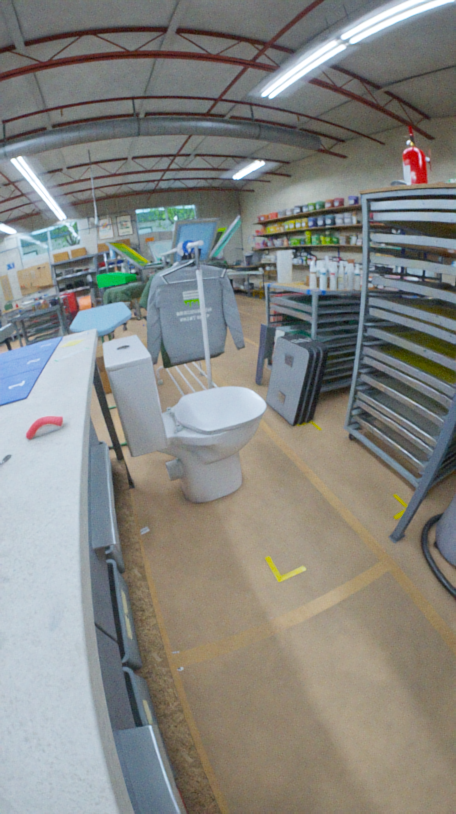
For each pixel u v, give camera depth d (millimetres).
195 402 1357
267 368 2868
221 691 683
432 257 2721
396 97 1350
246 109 2306
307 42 872
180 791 311
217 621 914
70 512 293
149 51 916
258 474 1583
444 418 973
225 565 1125
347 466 1535
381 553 1031
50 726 109
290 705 606
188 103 2108
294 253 5245
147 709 476
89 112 1967
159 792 108
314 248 5018
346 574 991
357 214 3625
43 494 321
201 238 3216
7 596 201
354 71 1148
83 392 577
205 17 674
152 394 979
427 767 259
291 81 1274
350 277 1701
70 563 236
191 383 2726
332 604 894
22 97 1244
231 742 524
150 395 978
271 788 366
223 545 1214
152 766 131
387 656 661
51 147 1886
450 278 2589
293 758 444
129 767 129
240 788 380
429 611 744
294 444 1773
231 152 3936
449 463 1232
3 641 162
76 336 1106
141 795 104
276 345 2019
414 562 947
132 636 677
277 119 2558
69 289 6659
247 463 1673
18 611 189
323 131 2763
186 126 2100
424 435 1105
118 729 164
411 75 869
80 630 180
